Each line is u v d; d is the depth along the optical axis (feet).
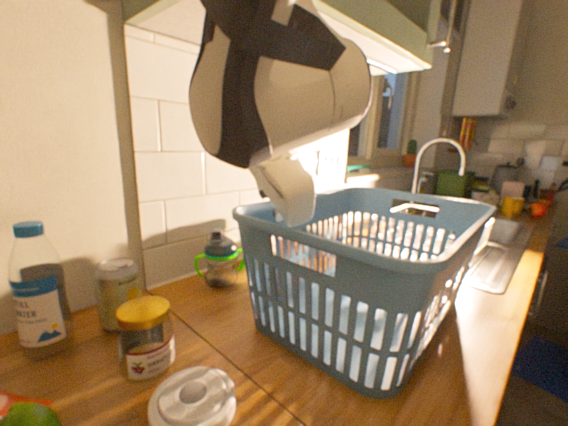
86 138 1.696
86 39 1.607
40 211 1.610
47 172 1.599
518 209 4.697
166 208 2.095
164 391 1.173
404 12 1.970
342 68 0.869
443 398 1.295
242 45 0.595
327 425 1.151
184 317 1.797
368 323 1.159
